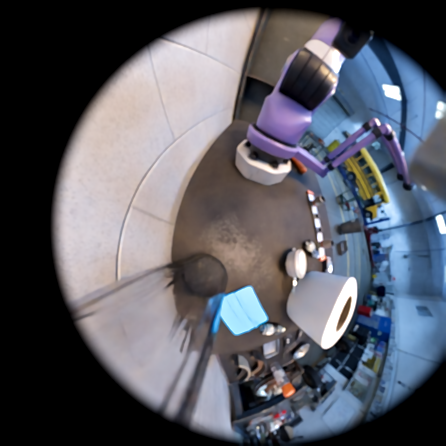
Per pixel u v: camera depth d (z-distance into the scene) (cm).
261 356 16.7
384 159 393.3
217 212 14.2
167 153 8.9
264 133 10.5
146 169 5.6
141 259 6.5
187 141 13.2
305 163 19.1
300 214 23.0
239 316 10.4
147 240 8.6
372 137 6.1
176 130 7.6
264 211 18.4
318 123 459.9
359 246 337.8
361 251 350.0
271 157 14.7
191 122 10.0
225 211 14.9
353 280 11.5
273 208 19.6
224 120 26.1
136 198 5.2
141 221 7.0
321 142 229.5
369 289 447.6
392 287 290.3
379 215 553.5
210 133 22.1
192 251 10.9
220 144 17.4
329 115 352.0
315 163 18.4
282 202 21.2
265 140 10.4
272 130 9.3
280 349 23.1
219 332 8.2
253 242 15.9
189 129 11.1
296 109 6.3
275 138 10.6
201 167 14.1
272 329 10.6
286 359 20.8
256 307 12.4
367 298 364.1
